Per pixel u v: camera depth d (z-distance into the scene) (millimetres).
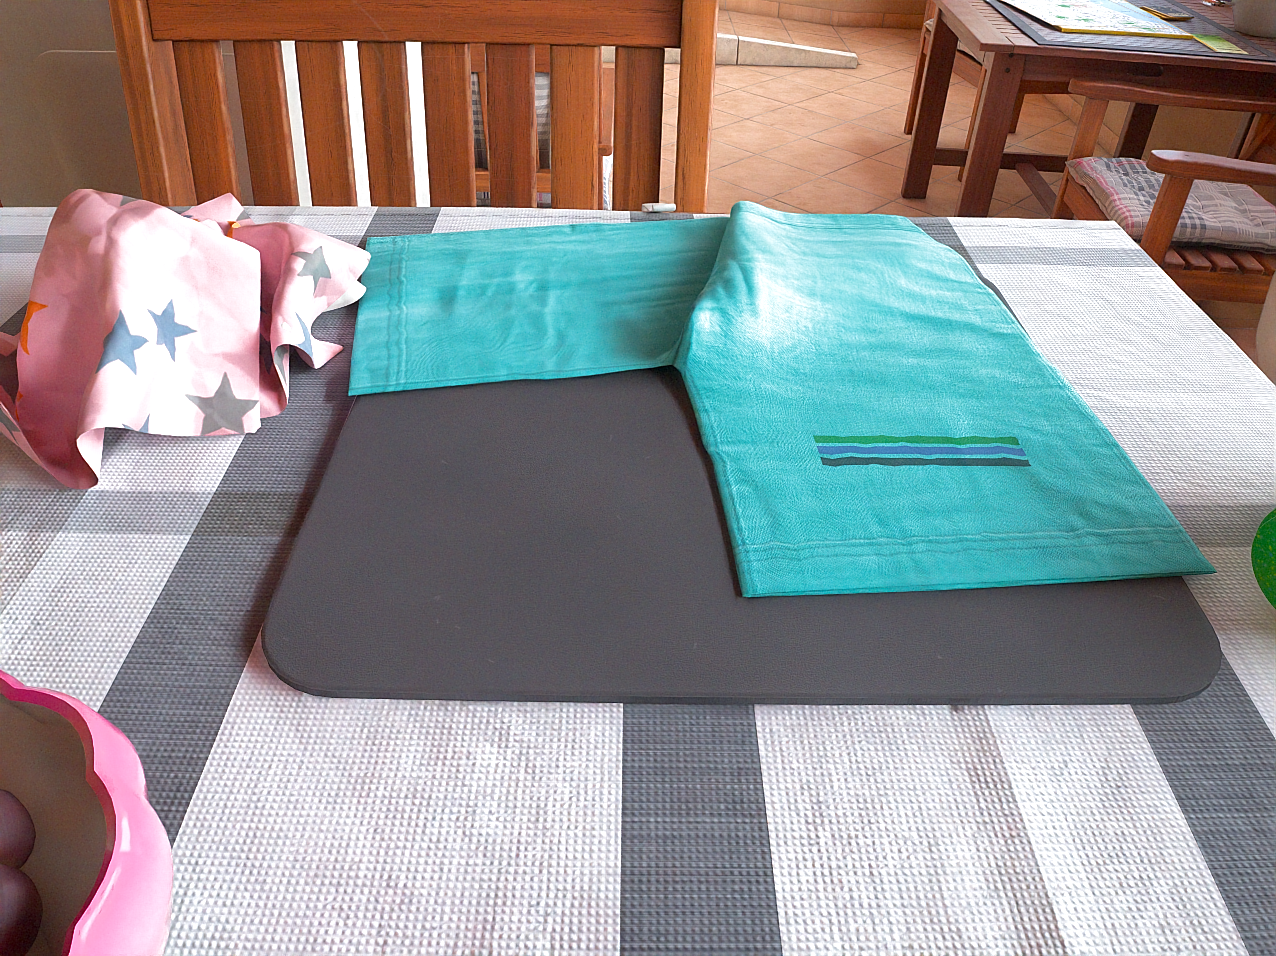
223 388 383
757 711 280
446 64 791
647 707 280
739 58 4717
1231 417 407
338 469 361
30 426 379
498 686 281
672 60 4725
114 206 358
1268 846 245
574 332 442
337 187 844
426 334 438
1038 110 4282
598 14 763
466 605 306
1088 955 222
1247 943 224
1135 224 2062
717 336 416
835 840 247
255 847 242
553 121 809
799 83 4504
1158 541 333
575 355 425
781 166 3597
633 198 836
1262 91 2387
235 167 843
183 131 850
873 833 248
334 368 426
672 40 769
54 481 358
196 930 224
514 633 297
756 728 275
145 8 772
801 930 227
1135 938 226
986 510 345
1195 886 236
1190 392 422
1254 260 2050
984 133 2518
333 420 394
